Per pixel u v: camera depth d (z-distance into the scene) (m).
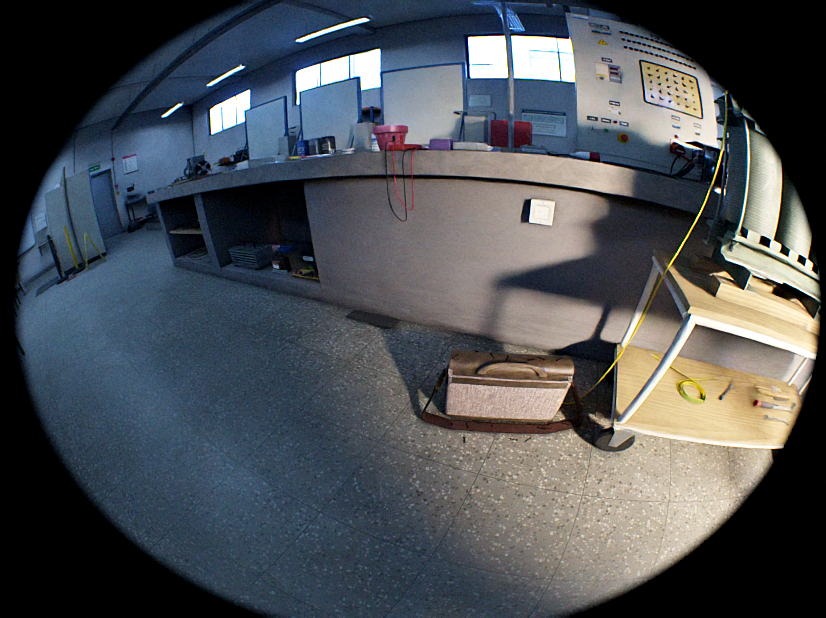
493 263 1.077
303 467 0.720
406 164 0.918
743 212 0.341
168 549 0.341
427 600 0.352
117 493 0.447
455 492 0.656
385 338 1.297
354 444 0.808
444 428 0.864
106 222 4.771
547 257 0.976
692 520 0.382
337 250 1.348
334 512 0.593
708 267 0.534
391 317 1.446
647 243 0.788
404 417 0.907
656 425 0.584
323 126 2.125
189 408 0.875
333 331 1.348
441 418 0.891
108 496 0.413
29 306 1.700
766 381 0.592
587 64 0.893
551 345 1.164
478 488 0.663
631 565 0.329
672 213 0.694
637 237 0.795
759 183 0.279
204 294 1.729
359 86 1.794
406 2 2.054
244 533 0.486
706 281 0.506
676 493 0.502
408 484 0.684
